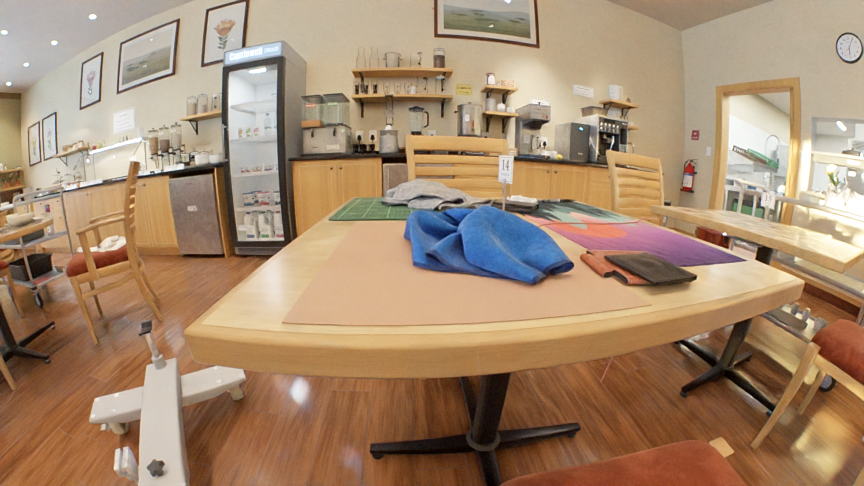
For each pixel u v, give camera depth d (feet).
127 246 3.762
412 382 3.582
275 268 1.013
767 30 4.297
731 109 9.488
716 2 5.421
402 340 0.616
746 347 3.185
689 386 2.657
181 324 4.413
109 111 8.301
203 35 7.943
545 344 0.620
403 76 9.066
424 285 0.885
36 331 2.720
